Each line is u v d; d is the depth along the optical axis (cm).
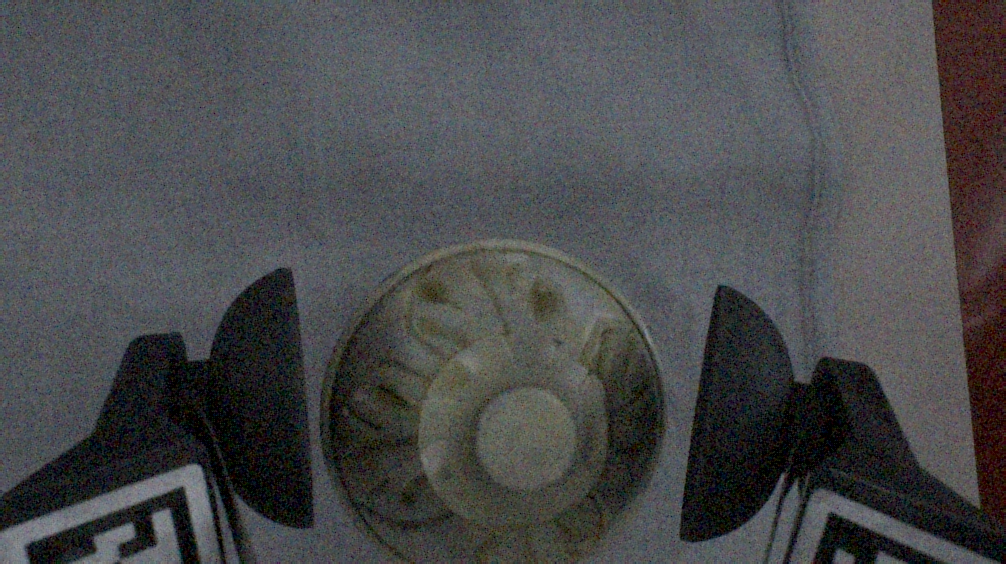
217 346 9.1
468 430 9.9
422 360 10.4
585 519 10.6
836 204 16.3
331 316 15.0
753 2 16.8
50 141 14.3
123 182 14.5
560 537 10.6
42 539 6.2
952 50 50.9
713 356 8.7
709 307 16.2
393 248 15.2
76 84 14.5
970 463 17.1
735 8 16.7
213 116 14.4
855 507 6.9
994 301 49.5
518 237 15.5
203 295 14.6
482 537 10.3
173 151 14.5
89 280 14.3
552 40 16.0
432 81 14.9
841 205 16.9
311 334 14.9
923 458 16.9
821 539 7.1
